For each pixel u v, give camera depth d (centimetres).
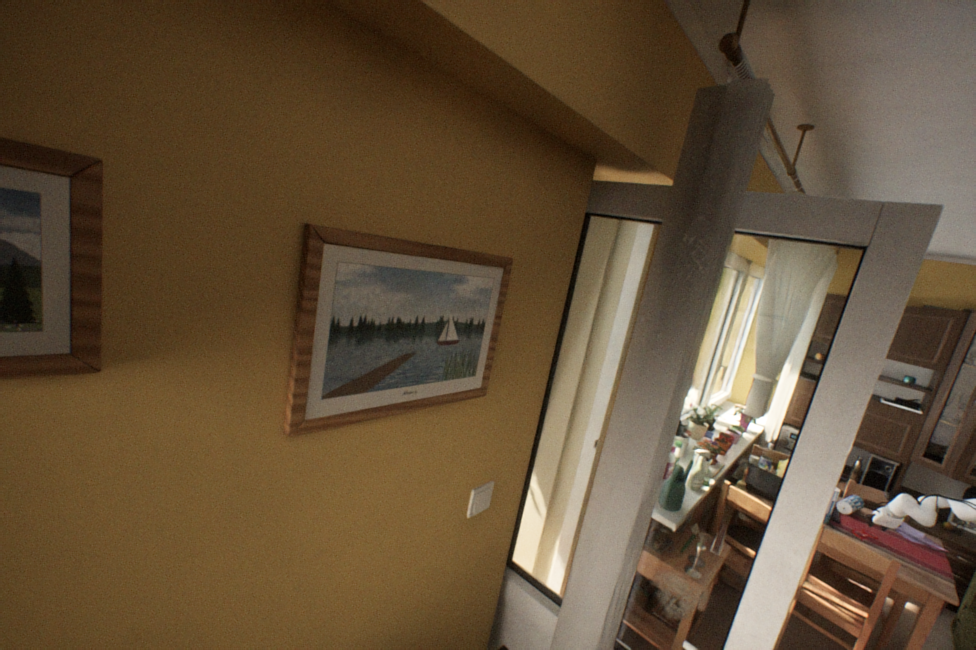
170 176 49.0
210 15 47.8
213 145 51.2
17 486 46.5
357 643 94.5
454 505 107.5
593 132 88.8
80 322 45.3
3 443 44.8
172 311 52.6
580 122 84.0
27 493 47.3
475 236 87.4
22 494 47.0
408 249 73.6
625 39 83.7
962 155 144.5
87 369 46.7
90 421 49.6
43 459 47.5
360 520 85.2
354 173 65.0
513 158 89.4
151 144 47.0
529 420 123.4
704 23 100.2
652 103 98.4
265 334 61.7
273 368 63.9
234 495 64.7
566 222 110.1
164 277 51.1
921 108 119.1
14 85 39.0
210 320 56.0
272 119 55.0
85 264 44.3
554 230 107.1
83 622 54.6
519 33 63.5
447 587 115.3
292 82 55.5
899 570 209.2
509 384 110.9
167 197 49.3
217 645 69.4
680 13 95.2
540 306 111.7
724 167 91.9
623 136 92.9
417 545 100.8
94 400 49.4
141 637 60.4
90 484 51.3
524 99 77.4
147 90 45.6
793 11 90.0
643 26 87.1
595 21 75.6
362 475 82.4
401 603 102.3
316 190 61.5
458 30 56.4
